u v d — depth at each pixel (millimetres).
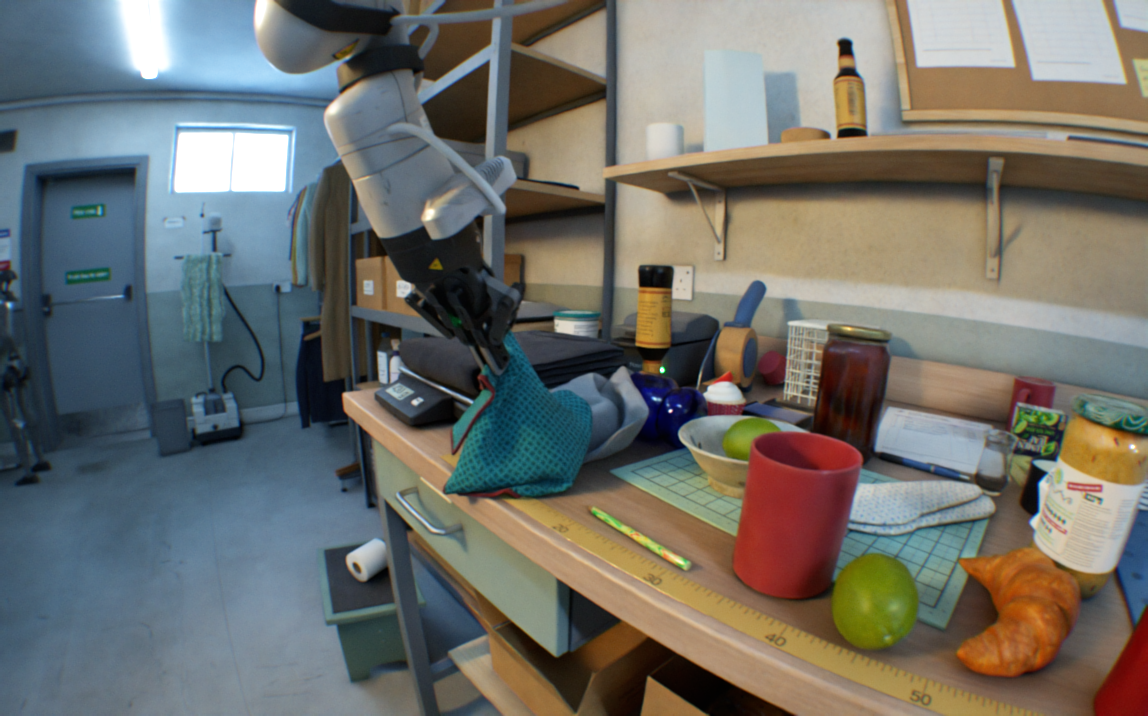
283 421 3282
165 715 724
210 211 2763
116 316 2493
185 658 952
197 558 1462
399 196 301
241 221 2947
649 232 1233
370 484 2078
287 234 3219
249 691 921
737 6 919
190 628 1083
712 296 1114
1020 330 599
